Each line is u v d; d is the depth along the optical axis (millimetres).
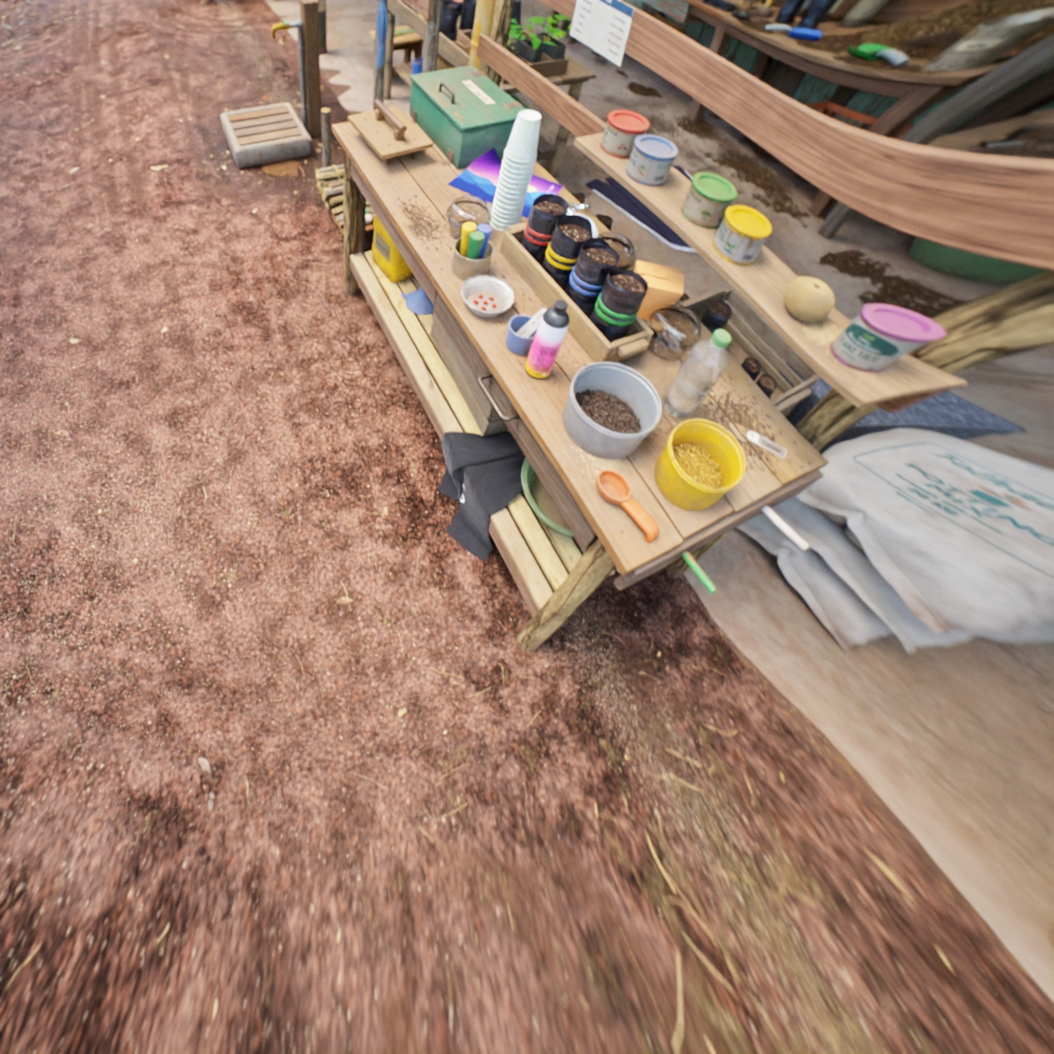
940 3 2851
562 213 1368
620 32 1366
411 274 2239
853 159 913
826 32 2954
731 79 1099
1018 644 1620
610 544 996
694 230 1177
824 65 2740
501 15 1881
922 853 1366
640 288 1218
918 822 1385
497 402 1383
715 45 3306
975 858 1379
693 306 2006
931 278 2593
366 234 2838
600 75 4125
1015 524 1398
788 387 1866
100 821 1285
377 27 2240
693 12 3389
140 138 3515
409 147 1809
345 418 2089
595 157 1385
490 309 1399
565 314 1135
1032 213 807
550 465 1211
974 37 2419
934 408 1835
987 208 825
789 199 3065
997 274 2525
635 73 4171
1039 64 2259
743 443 1124
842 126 923
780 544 1609
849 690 1485
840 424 1065
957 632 1417
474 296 1430
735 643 1519
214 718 1415
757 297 1036
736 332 2053
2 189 3154
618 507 1042
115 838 1268
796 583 1581
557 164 3084
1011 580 1323
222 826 1263
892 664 1536
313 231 2863
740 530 1745
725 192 1151
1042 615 1327
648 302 1343
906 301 2481
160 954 1195
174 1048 1162
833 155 938
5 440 2023
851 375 900
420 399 1938
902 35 2762
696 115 3625
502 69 1899
